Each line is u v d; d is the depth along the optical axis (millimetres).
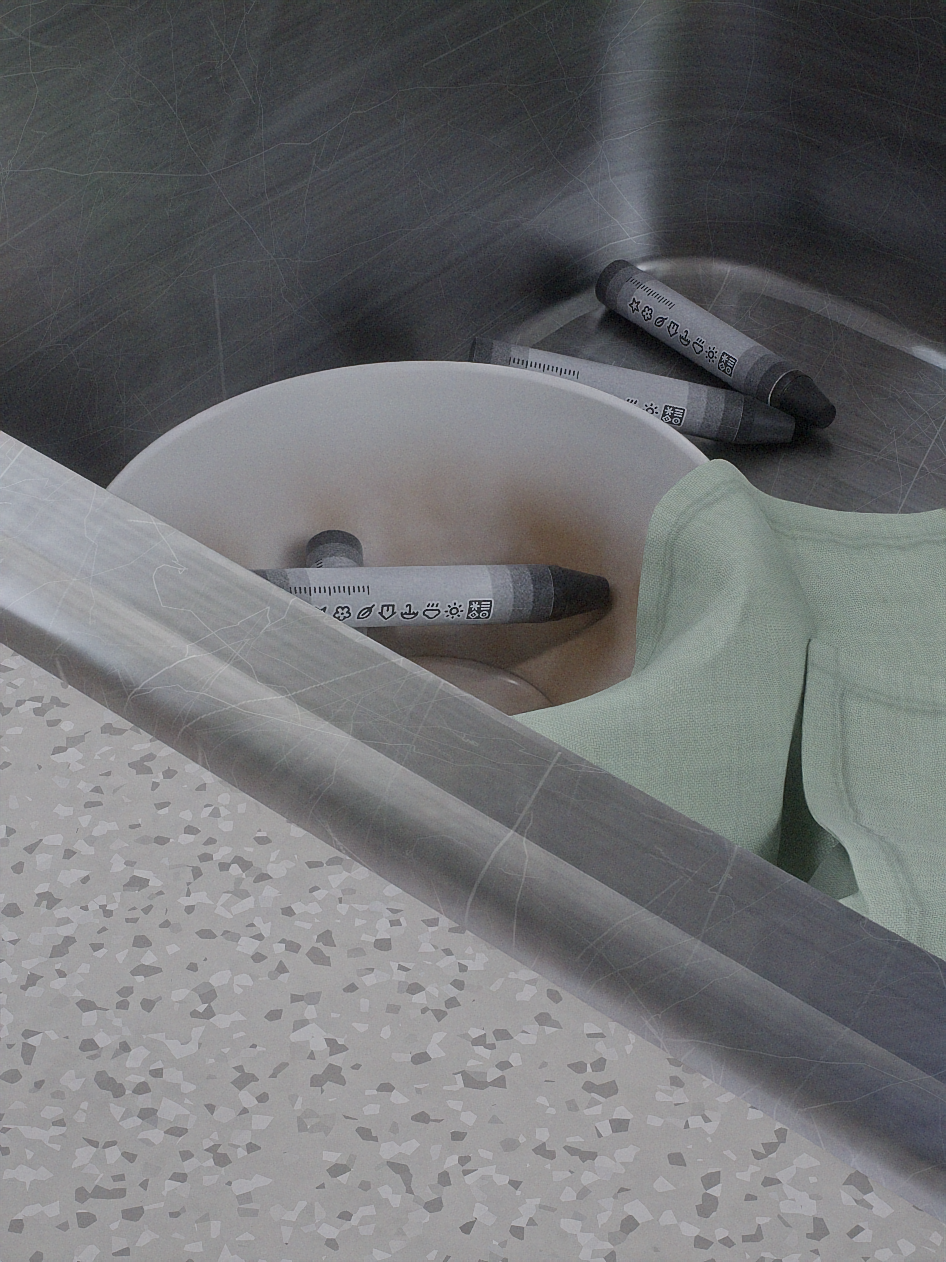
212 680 501
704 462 739
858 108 876
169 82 770
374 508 785
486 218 878
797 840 728
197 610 518
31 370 770
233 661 507
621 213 916
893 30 856
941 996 445
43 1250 418
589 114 893
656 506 726
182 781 489
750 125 902
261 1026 448
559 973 452
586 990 450
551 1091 437
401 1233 418
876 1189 421
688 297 919
